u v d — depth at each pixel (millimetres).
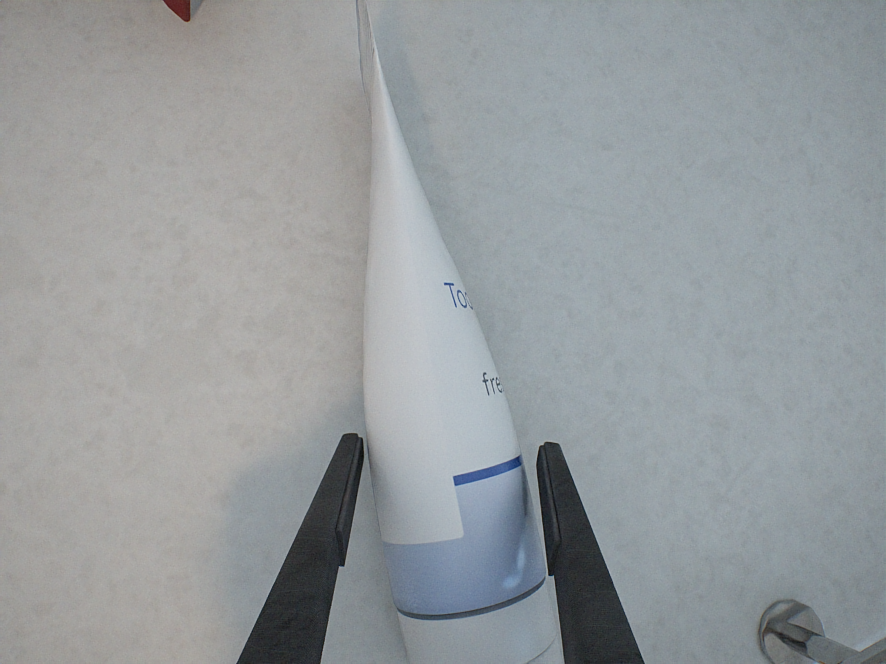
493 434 129
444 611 123
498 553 124
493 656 121
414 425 125
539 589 130
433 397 124
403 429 126
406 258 124
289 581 105
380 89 124
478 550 123
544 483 131
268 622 98
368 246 138
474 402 127
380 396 129
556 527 119
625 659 94
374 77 127
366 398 136
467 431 125
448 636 123
